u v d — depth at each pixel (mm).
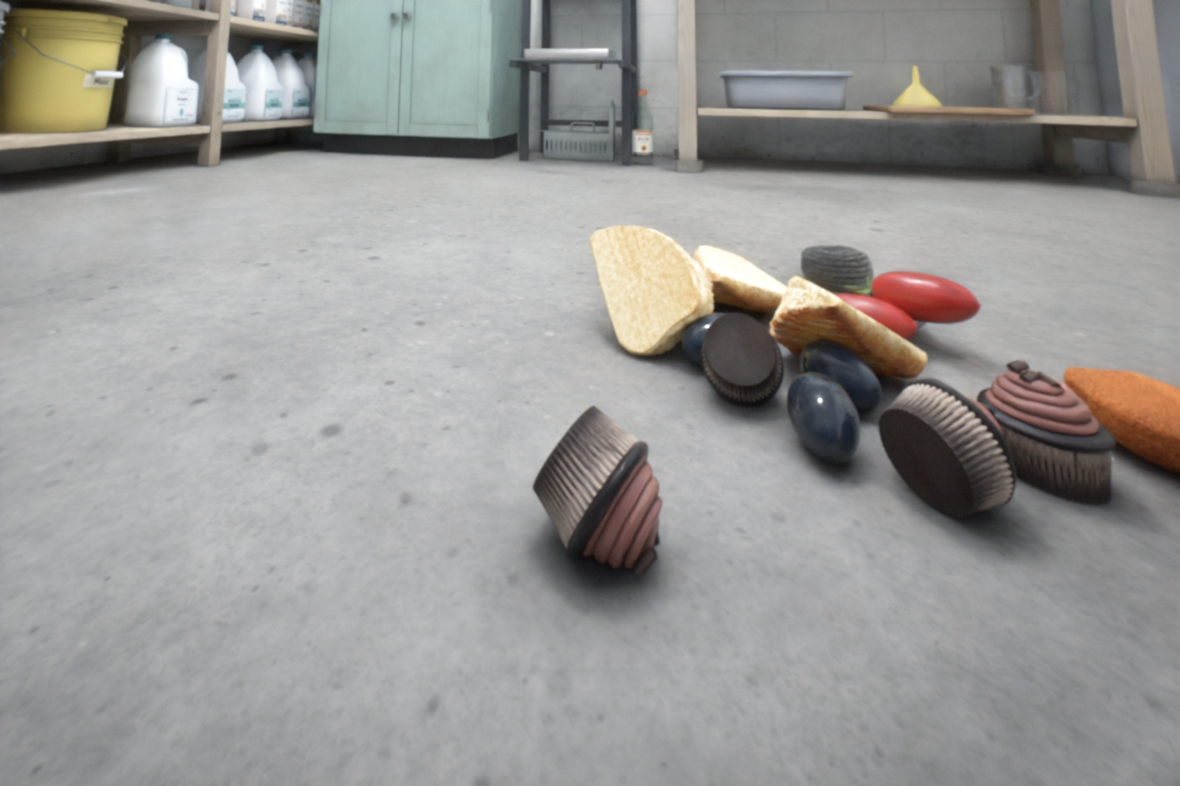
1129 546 362
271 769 235
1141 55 1751
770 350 476
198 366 542
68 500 376
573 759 237
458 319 657
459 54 2310
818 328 511
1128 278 888
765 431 449
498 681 263
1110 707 272
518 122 2644
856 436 405
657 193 1535
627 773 234
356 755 238
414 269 841
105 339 601
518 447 422
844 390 432
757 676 269
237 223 1114
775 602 305
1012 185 1804
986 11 2296
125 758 242
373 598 302
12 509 371
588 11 2648
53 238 1000
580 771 234
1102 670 287
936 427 369
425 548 332
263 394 492
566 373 534
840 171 2054
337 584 310
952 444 362
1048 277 871
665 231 1103
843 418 407
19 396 498
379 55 2386
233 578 315
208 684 265
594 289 766
